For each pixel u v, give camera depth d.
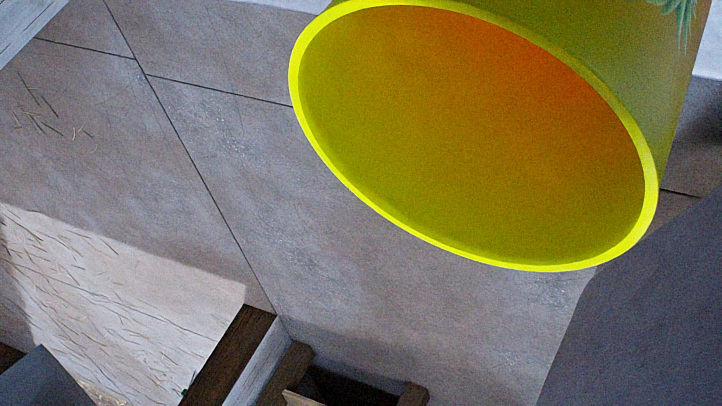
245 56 1.767
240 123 1.989
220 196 2.348
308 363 2.963
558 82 0.229
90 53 2.060
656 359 0.865
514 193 0.211
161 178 2.436
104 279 3.464
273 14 1.616
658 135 0.154
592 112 0.218
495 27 0.237
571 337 1.177
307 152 1.952
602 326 1.073
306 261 2.419
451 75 0.226
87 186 2.750
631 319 0.991
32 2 1.686
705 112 1.312
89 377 5.208
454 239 0.207
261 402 2.844
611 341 1.012
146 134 2.261
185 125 2.122
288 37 1.650
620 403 0.889
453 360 2.483
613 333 1.021
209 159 2.205
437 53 0.225
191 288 3.056
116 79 2.101
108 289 3.549
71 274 3.630
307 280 2.521
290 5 0.363
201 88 1.948
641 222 0.165
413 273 2.174
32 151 2.734
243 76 1.829
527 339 2.167
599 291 1.171
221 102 1.955
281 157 2.025
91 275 3.505
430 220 0.209
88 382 5.349
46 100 2.385
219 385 2.739
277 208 2.244
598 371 0.996
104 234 3.037
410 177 0.213
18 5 1.658
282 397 2.852
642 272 1.050
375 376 2.887
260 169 2.119
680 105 0.168
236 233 2.493
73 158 2.622
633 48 0.150
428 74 0.223
